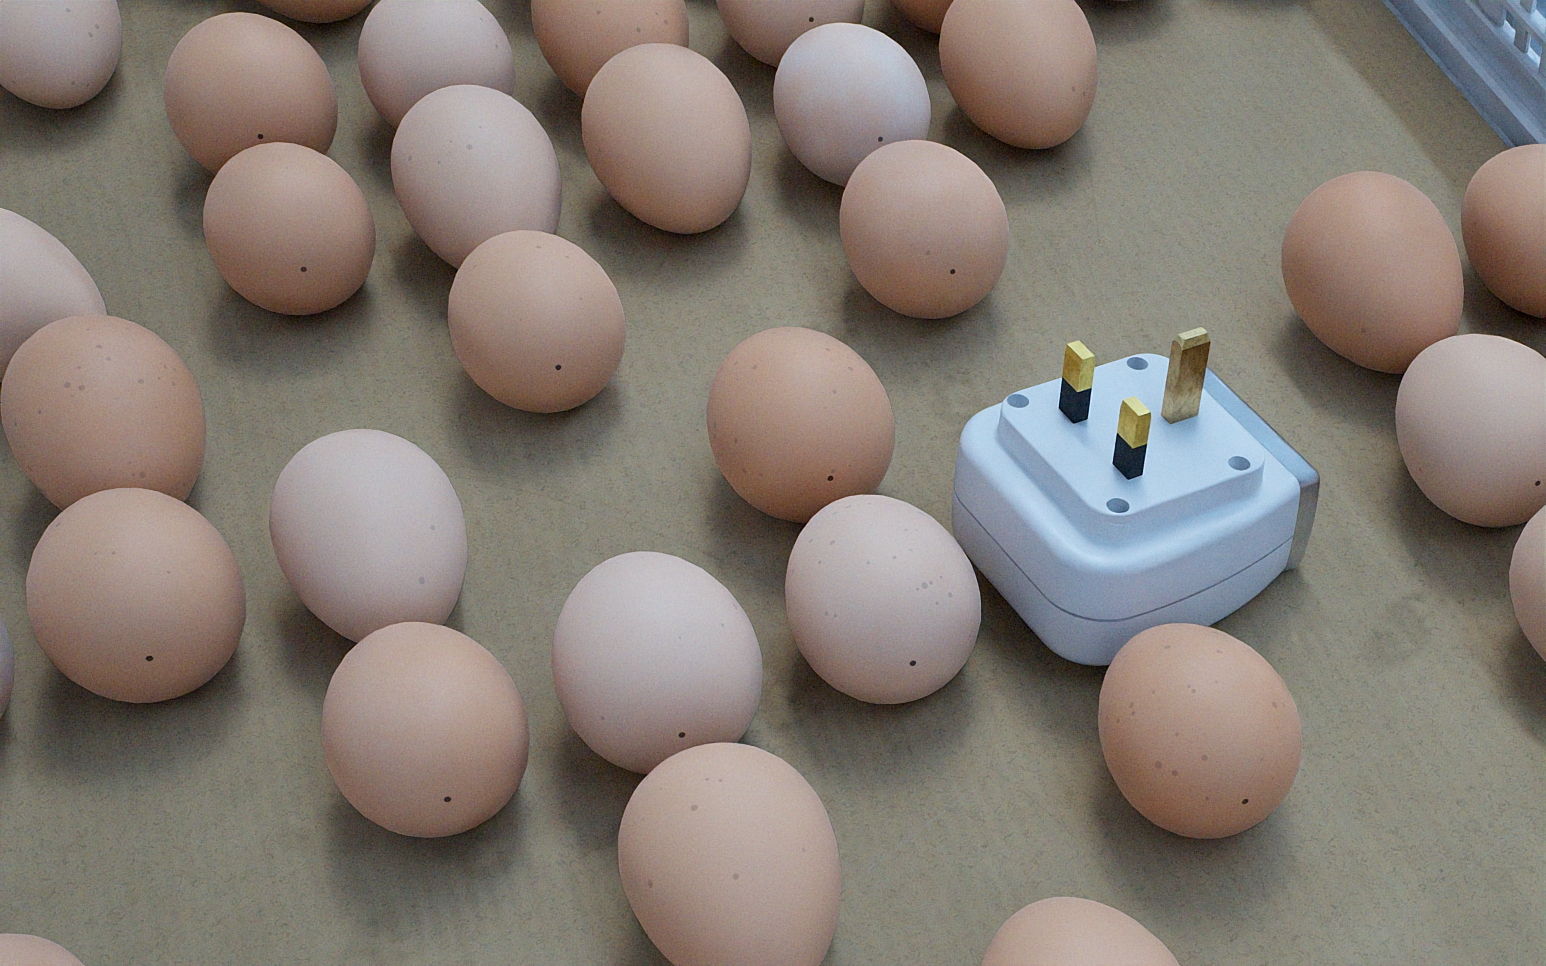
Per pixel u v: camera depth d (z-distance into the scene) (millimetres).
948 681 496
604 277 553
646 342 586
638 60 591
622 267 606
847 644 478
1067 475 489
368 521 490
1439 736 502
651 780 442
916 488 552
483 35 616
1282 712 461
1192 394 503
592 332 544
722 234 615
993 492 499
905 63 606
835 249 612
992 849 481
